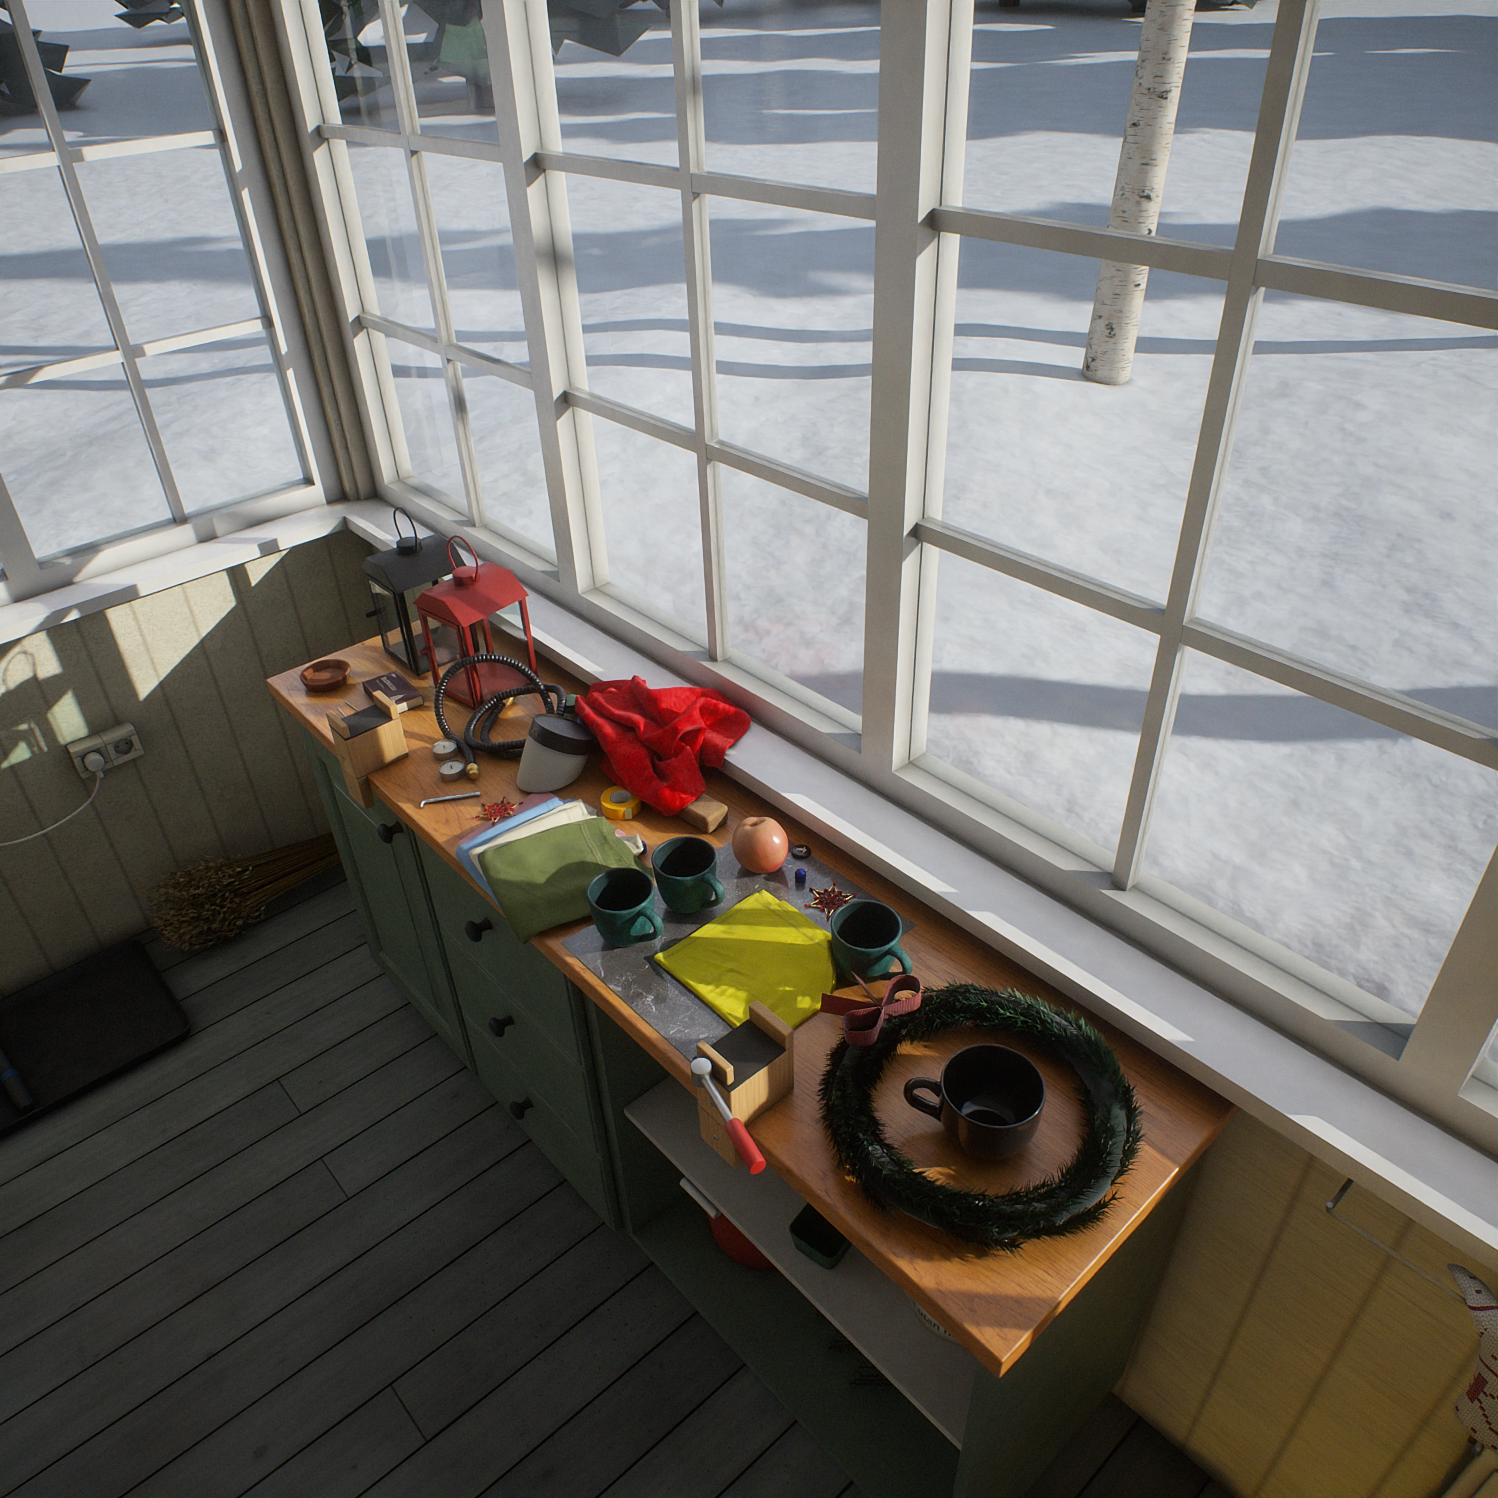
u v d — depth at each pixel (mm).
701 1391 1766
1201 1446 1622
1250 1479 1565
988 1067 1223
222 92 2093
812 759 1693
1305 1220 1286
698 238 1476
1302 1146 1152
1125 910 1353
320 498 2562
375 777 1779
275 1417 1747
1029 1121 1127
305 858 2710
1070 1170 1136
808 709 1720
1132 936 1362
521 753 1792
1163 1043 1246
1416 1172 1091
